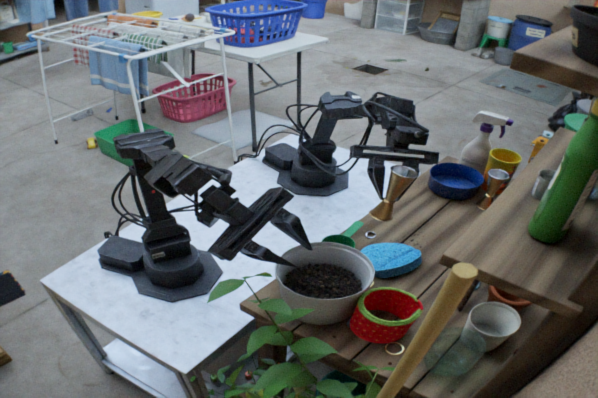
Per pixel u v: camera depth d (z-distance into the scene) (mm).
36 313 1731
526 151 2987
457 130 3171
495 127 3253
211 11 2260
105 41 2012
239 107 3319
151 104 3344
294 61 4176
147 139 917
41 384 1449
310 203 1454
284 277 891
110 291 1123
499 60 4489
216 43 2452
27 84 3751
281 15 2334
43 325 1684
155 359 995
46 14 2429
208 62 4112
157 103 3359
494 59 4672
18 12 2580
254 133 2726
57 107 3319
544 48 365
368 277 848
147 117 3167
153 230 1062
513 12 4591
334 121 1311
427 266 995
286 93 3549
